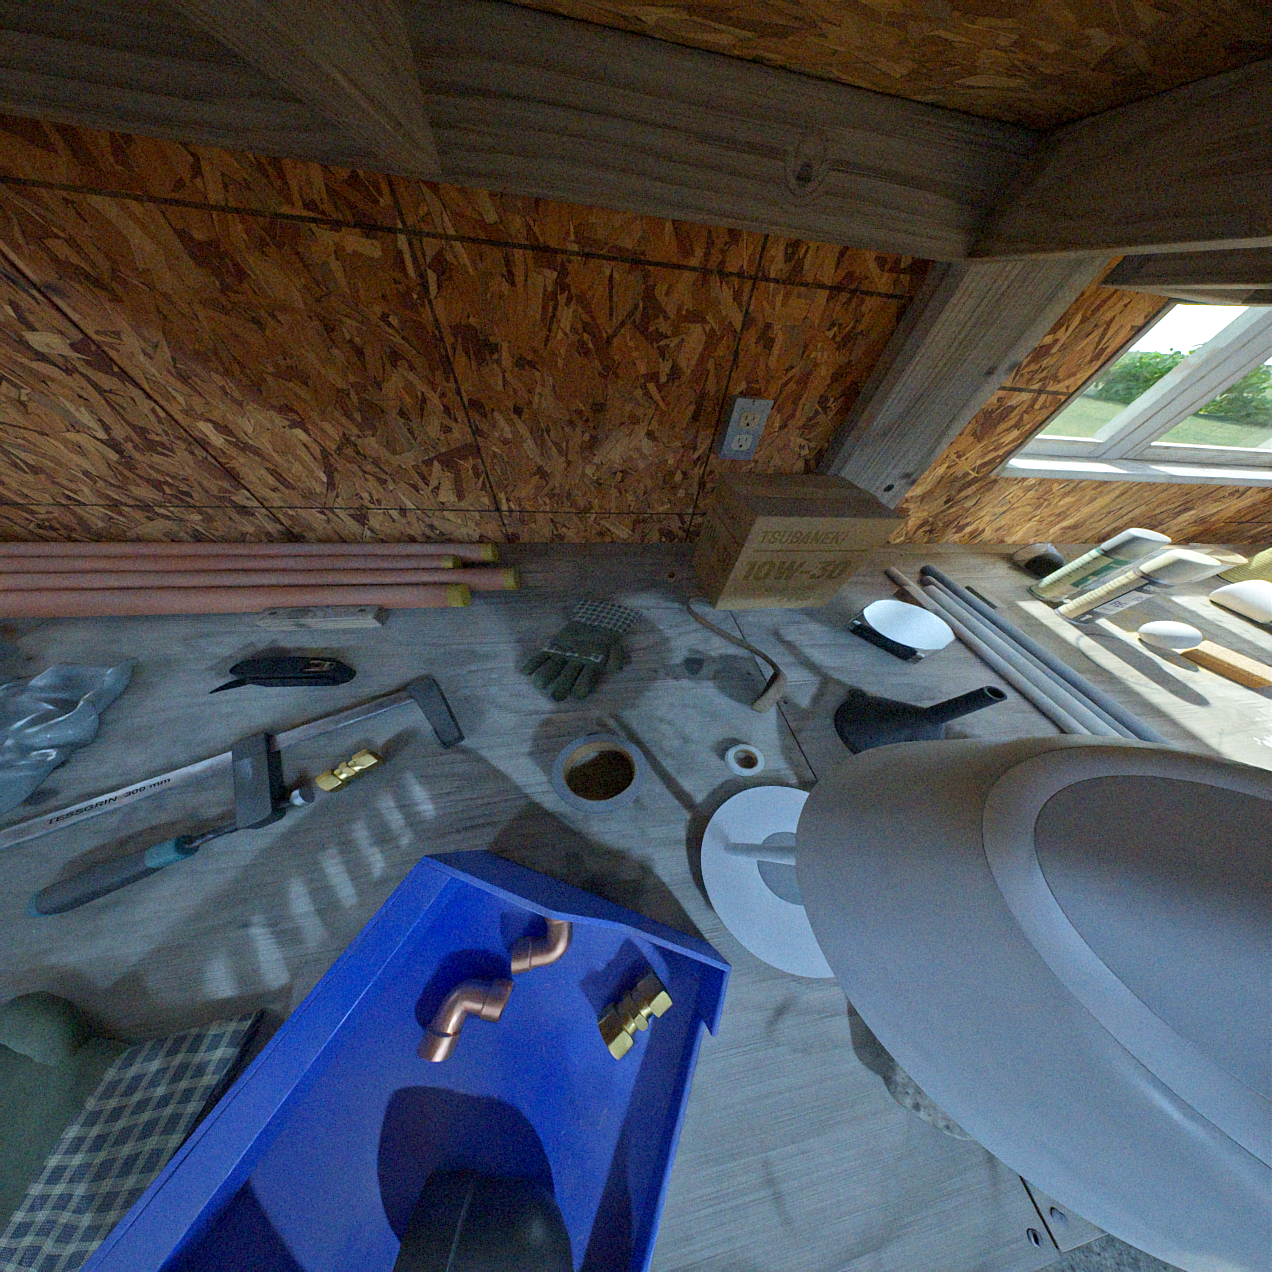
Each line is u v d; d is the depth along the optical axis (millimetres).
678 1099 230
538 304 438
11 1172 199
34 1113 213
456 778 395
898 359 505
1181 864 94
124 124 262
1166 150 251
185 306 404
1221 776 106
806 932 311
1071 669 582
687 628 611
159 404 484
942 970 104
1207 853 95
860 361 537
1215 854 94
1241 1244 67
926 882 111
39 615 489
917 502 810
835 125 299
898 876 122
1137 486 849
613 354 492
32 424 484
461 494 655
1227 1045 72
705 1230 214
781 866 346
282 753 399
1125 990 79
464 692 478
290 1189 206
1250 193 222
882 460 640
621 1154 224
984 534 942
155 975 270
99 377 449
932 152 318
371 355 462
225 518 641
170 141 314
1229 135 227
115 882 291
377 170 302
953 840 110
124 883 296
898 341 501
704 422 591
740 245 413
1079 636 691
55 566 531
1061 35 217
